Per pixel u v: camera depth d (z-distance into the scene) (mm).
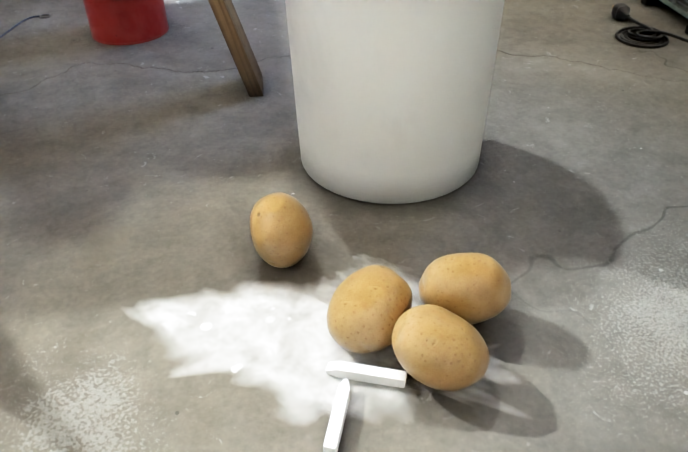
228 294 745
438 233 833
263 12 1481
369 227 844
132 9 1298
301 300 734
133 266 785
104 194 906
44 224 852
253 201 891
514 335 693
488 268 655
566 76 1203
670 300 734
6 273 776
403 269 778
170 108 1110
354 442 591
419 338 595
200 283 760
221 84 1183
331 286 753
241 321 709
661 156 979
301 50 810
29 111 1104
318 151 880
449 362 590
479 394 632
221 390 638
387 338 643
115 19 1301
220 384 643
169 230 841
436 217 860
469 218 858
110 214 869
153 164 968
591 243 815
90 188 918
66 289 753
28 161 977
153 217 863
